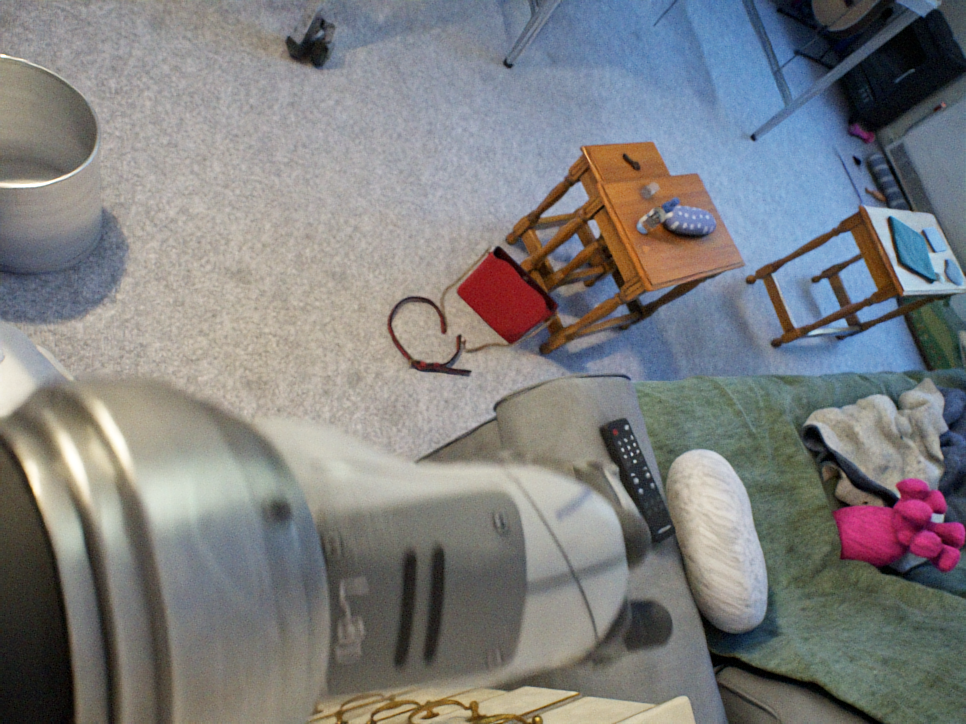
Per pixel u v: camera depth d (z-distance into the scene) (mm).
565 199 1987
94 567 64
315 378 1357
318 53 1625
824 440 1324
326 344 1399
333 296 1451
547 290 1694
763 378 1417
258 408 1273
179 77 1462
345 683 102
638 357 1886
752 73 3015
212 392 1240
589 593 123
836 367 2416
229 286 1337
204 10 1567
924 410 1470
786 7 3561
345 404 1369
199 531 68
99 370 1155
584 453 901
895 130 3456
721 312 2178
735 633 1024
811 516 1259
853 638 976
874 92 3258
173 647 62
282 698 75
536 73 2156
